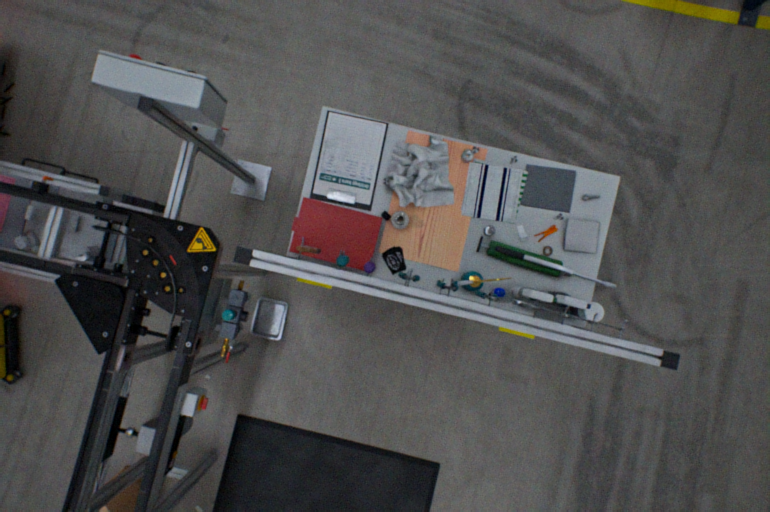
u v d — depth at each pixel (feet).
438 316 9.248
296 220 6.175
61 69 9.394
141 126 9.361
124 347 6.329
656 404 9.196
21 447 9.184
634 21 9.413
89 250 7.809
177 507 9.148
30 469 9.172
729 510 9.139
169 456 6.585
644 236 9.290
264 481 9.129
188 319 6.321
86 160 9.342
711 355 9.223
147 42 9.409
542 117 9.360
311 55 9.400
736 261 9.275
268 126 9.360
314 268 4.355
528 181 6.408
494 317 4.380
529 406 9.196
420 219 6.400
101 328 6.264
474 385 9.209
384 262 6.391
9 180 8.053
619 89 9.374
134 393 9.211
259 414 9.196
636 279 9.266
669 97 9.369
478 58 9.395
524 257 6.156
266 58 9.399
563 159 9.336
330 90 9.380
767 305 9.250
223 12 9.425
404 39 9.408
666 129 9.351
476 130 9.354
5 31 9.415
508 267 6.388
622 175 9.325
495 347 9.230
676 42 9.400
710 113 9.359
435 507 9.143
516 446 9.175
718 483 9.153
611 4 9.423
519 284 6.381
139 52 9.403
